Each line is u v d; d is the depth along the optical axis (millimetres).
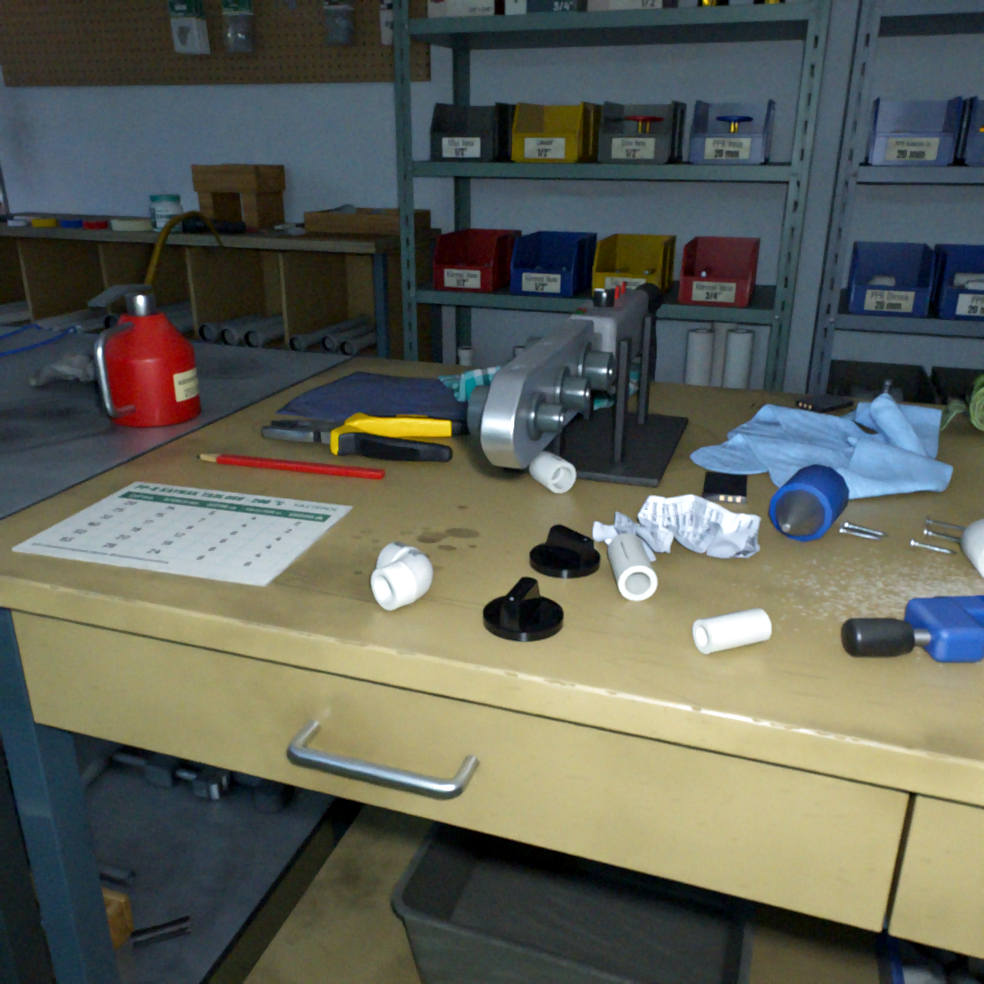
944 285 1805
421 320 2498
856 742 444
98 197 2821
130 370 893
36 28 2664
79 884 749
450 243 2217
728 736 465
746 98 2144
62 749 711
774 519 668
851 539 665
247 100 2552
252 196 2424
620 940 1147
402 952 1133
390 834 1325
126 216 2791
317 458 830
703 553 642
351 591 585
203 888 1229
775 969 1114
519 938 1149
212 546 645
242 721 605
